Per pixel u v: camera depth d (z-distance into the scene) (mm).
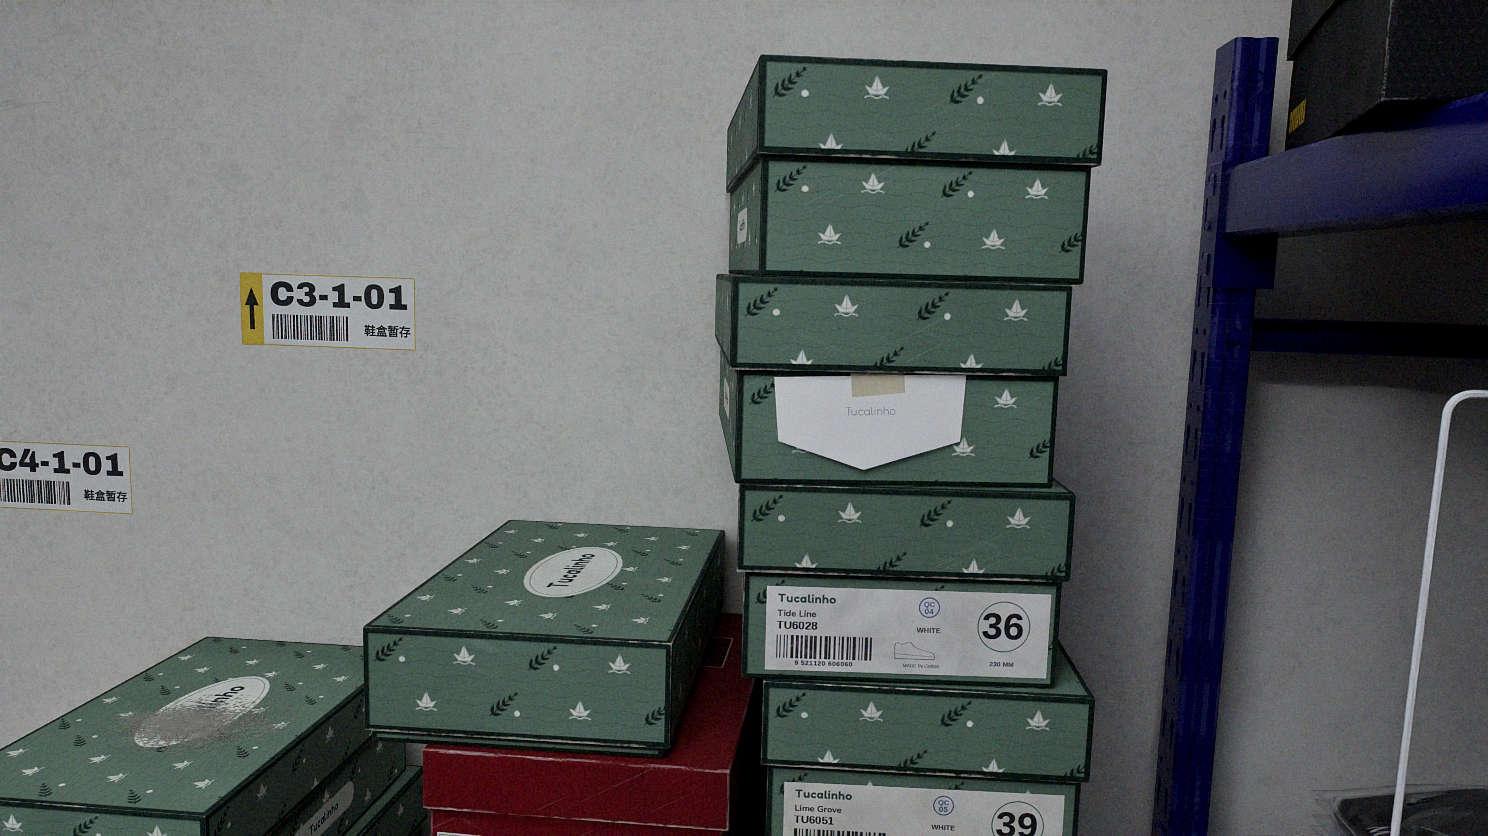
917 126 602
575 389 972
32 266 1004
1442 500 915
